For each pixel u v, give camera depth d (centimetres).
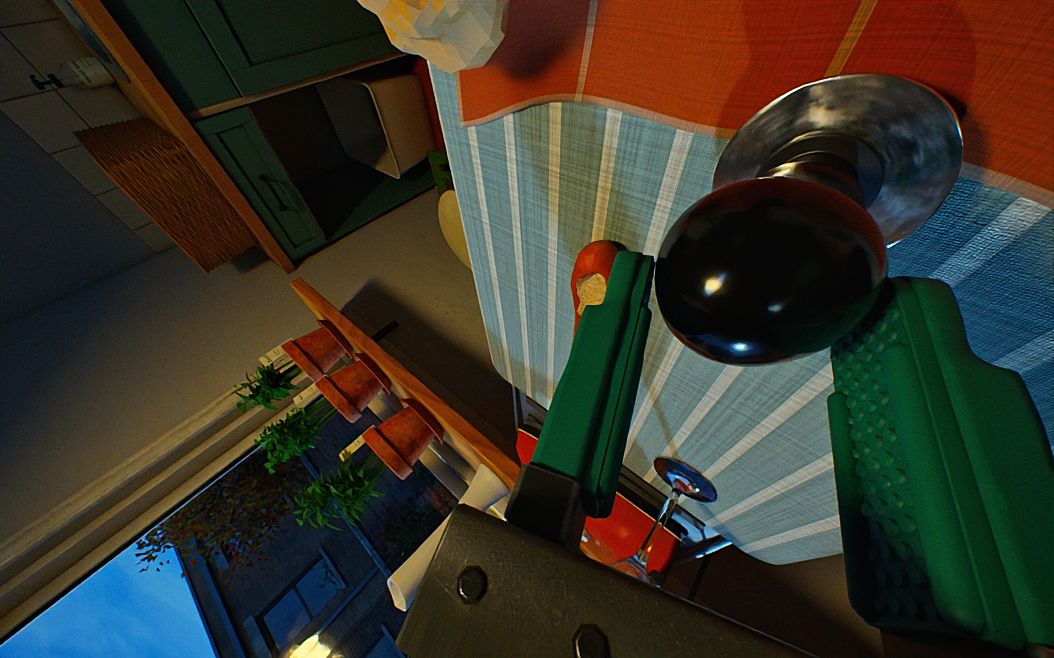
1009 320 11.4
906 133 9.6
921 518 5.4
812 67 10.7
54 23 104.8
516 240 26.4
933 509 5.3
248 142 106.2
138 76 83.4
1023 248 10.3
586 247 20.0
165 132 106.5
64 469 87.0
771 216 7.2
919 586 5.5
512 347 39.3
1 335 121.1
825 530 23.7
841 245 6.8
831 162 10.4
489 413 89.0
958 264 11.4
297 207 124.6
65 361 111.0
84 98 115.1
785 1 10.3
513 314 34.2
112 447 90.1
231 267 138.0
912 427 6.0
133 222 137.4
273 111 154.6
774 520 26.8
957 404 5.9
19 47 102.4
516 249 27.1
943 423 5.9
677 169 15.4
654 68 13.5
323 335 87.6
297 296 123.8
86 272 134.8
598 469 6.5
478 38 13.8
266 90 104.5
